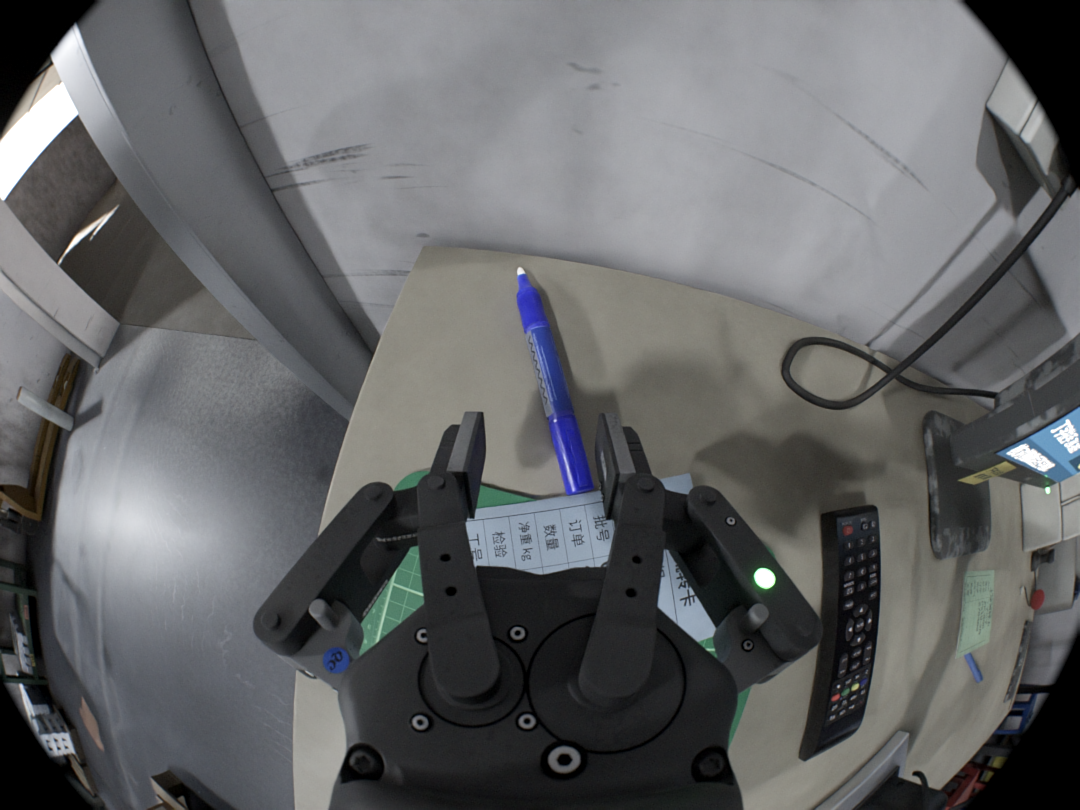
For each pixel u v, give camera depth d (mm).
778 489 201
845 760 107
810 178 150
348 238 289
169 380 1058
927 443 202
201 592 765
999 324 133
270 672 699
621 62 126
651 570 72
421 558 75
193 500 883
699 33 97
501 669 58
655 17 96
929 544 173
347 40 116
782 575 70
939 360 227
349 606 80
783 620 60
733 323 248
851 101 90
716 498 94
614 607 65
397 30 115
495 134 185
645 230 237
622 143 176
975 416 222
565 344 237
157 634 661
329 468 951
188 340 1132
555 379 209
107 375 1074
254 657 710
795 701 142
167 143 105
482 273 260
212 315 1177
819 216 172
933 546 167
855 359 242
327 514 193
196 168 141
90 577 663
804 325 252
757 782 117
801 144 133
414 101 163
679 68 121
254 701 645
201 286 1254
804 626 56
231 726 581
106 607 633
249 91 133
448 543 79
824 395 227
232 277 218
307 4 84
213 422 993
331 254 312
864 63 64
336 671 58
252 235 226
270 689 675
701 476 205
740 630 67
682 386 227
